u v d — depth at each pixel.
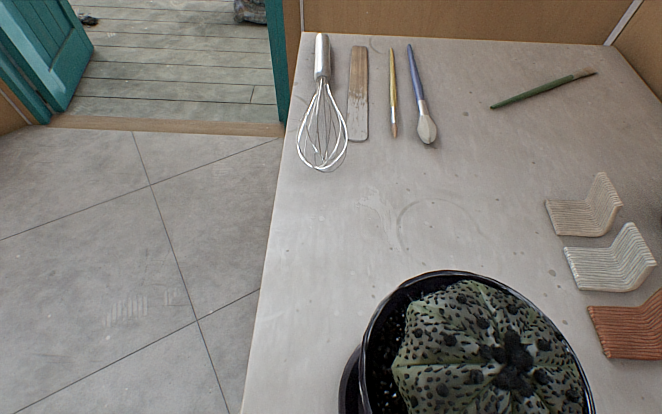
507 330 0.130
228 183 1.372
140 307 1.075
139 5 2.196
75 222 1.247
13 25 1.317
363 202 0.351
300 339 0.271
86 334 1.023
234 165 1.429
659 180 0.380
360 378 0.148
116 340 1.016
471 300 0.140
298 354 0.265
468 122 0.428
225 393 0.944
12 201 1.293
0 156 1.421
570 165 0.390
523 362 0.121
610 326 0.278
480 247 0.324
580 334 0.280
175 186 1.356
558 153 0.400
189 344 1.015
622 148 0.408
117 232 1.228
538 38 0.642
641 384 0.259
